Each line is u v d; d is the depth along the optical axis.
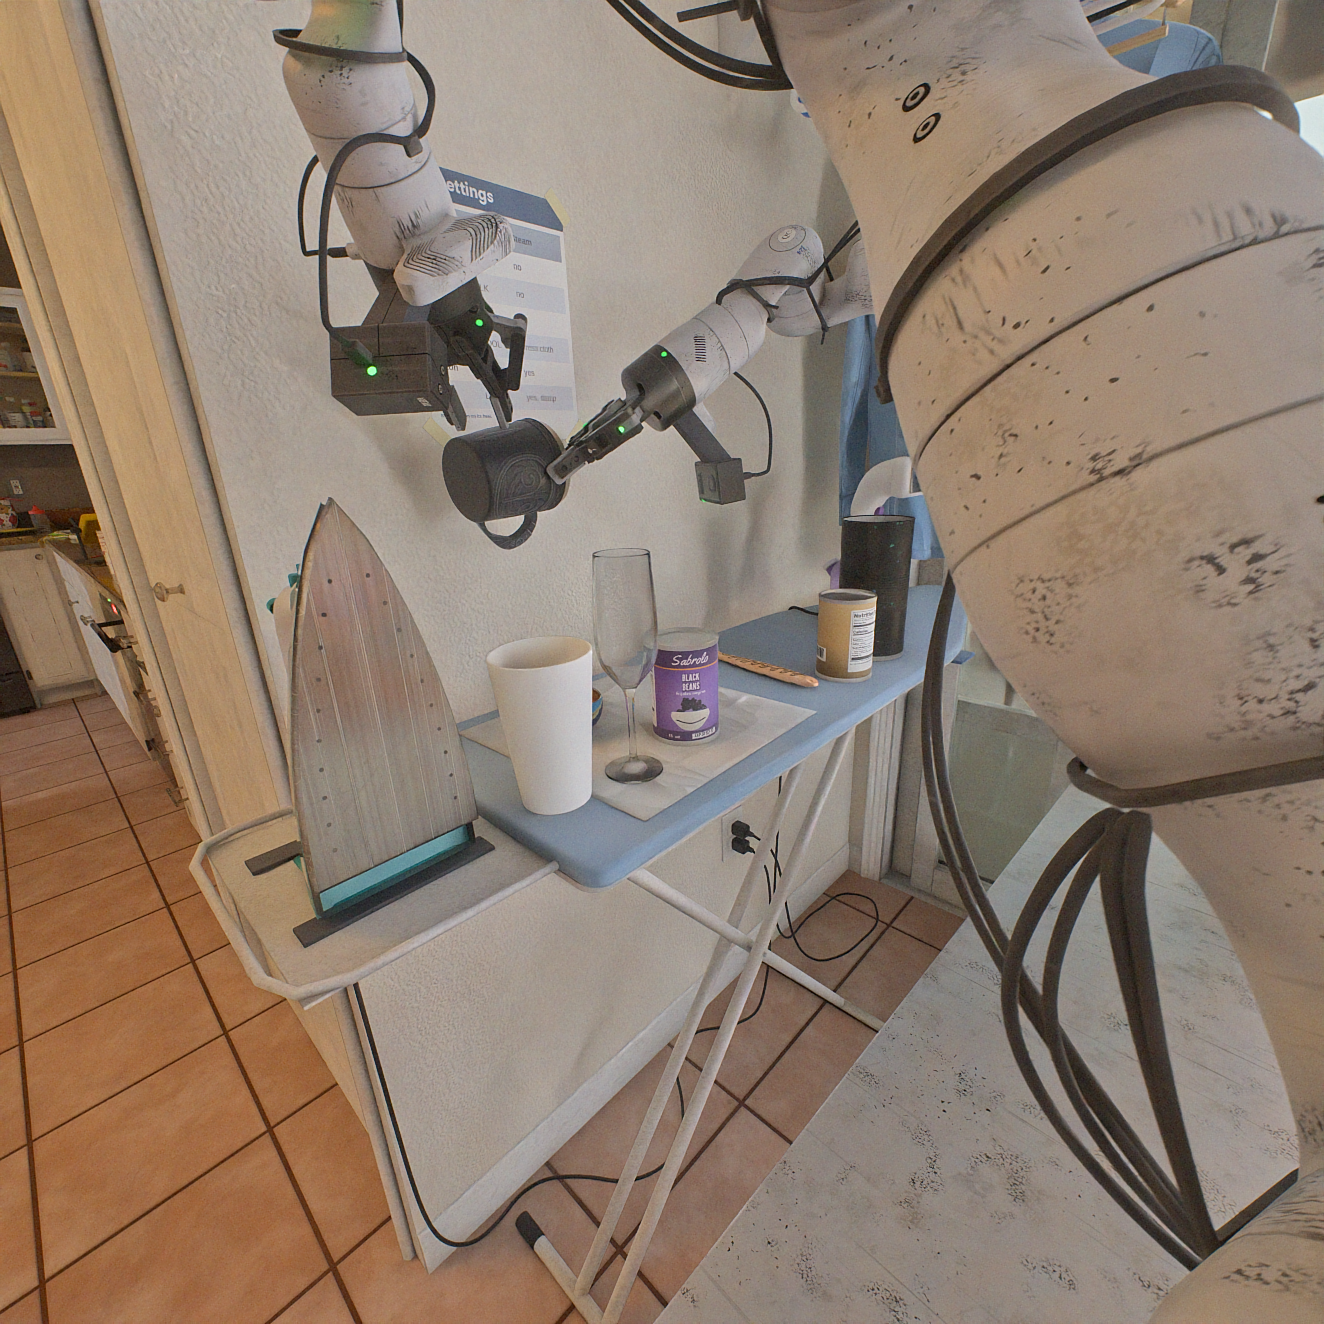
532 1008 1.044
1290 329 0.105
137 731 2.630
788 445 1.253
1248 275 0.108
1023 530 0.130
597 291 0.859
